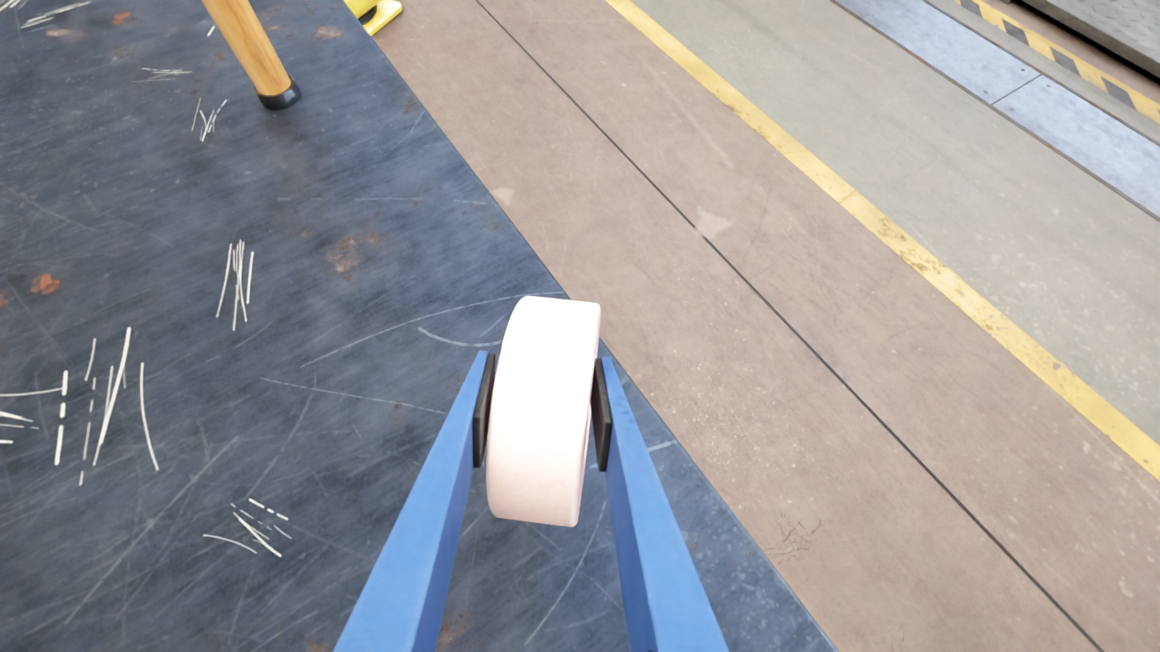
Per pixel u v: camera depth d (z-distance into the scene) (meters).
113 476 0.263
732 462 1.053
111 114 0.389
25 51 0.420
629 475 0.100
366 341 0.305
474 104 1.546
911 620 0.927
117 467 0.266
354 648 0.065
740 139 1.516
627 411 0.122
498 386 0.126
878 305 1.252
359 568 0.247
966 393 1.148
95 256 0.327
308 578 0.244
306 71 0.421
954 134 1.562
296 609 0.238
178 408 0.282
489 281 0.329
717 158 1.474
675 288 1.254
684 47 1.719
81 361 0.293
